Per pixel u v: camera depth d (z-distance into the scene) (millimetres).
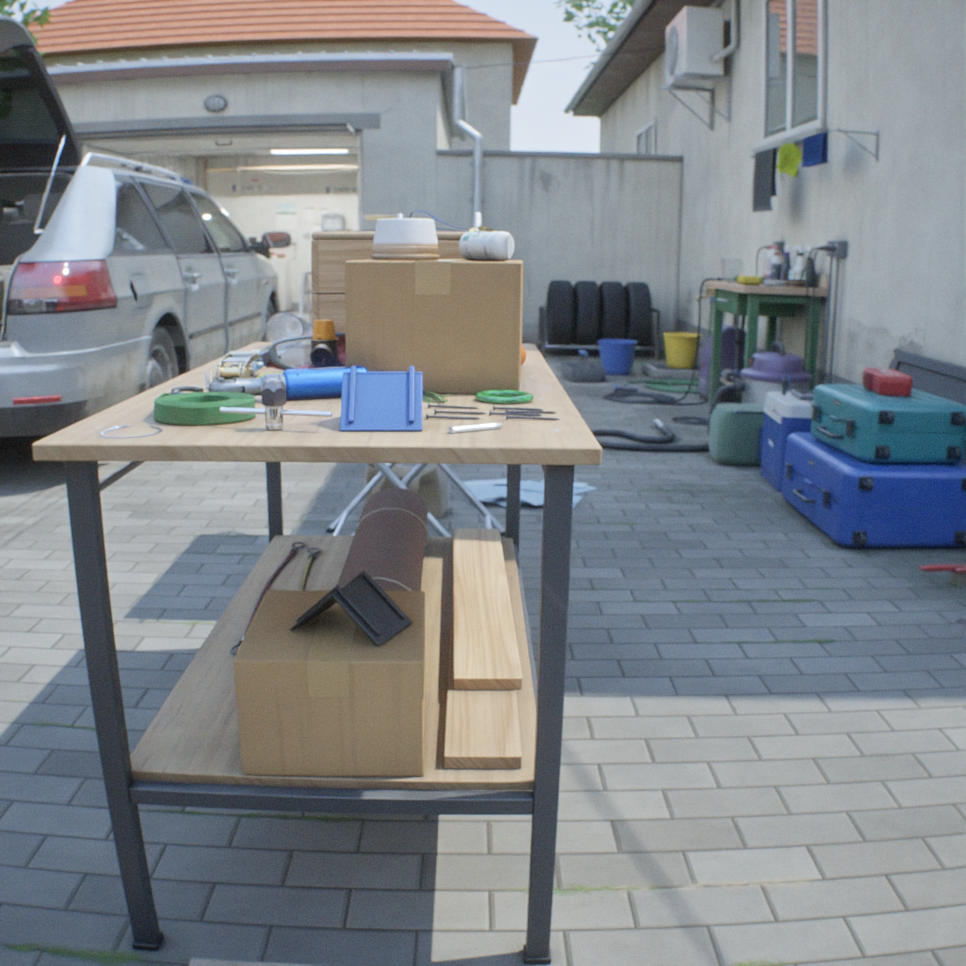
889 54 4200
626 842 1575
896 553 3157
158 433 1124
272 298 7362
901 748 1867
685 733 1955
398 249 1457
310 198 14667
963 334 3681
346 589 1265
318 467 4319
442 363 1434
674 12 7907
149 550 3102
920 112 3939
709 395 6177
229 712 1398
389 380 1180
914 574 2942
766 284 5470
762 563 3053
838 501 3193
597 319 8607
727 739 1927
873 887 1422
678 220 9016
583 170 8895
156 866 1471
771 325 6041
